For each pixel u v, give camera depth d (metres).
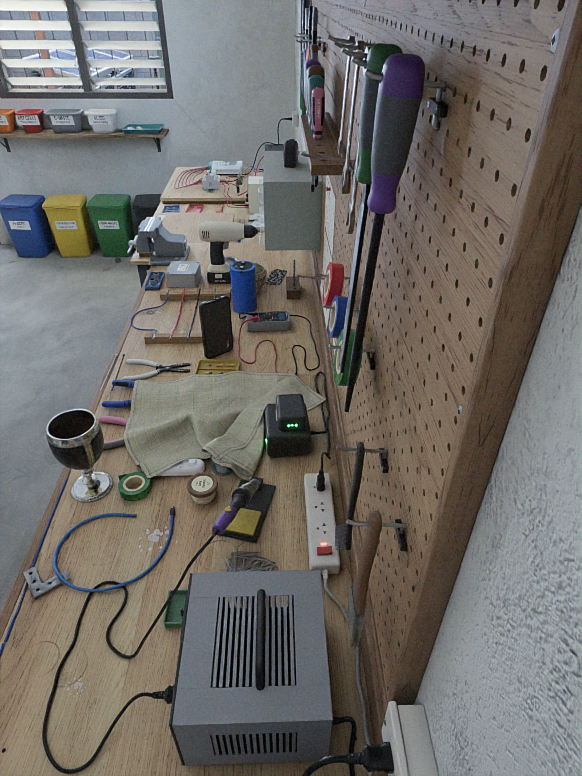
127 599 0.879
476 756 0.388
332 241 1.107
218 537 0.979
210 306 1.356
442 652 0.466
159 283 1.776
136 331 1.556
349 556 0.938
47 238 4.112
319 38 1.326
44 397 2.720
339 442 1.083
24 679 0.777
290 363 1.430
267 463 1.131
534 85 0.240
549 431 0.276
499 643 0.343
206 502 1.037
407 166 0.472
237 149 3.935
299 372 1.397
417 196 0.440
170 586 0.899
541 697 0.289
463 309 0.335
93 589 0.882
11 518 2.105
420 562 0.448
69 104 3.719
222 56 3.575
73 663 0.796
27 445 2.437
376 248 0.432
